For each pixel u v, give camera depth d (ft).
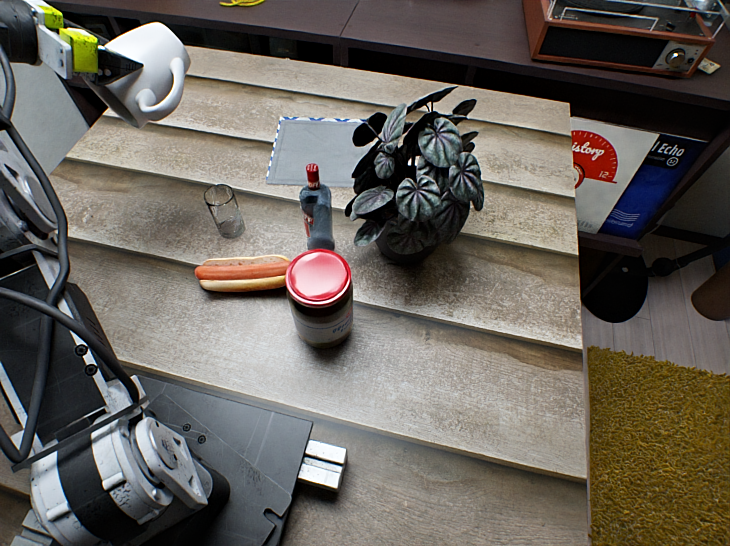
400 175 1.529
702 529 3.780
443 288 1.853
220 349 1.691
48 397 0.874
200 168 2.239
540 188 2.182
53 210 0.985
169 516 1.030
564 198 2.147
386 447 1.498
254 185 2.174
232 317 1.768
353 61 3.268
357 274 1.888
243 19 3.087
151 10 3.166
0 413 1.542
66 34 1.098
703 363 4.732
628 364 4.686
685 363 4.731
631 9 2.594
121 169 2.233
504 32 3.021
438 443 1.506
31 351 0.876
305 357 1.677
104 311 1.777
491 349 1.701
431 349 1.699
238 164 2.256
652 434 4.274
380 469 1.459
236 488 1.259
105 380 0.909
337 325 1.504
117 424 0.864
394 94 2.598
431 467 1.463
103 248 1.954
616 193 3.483
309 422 1.395
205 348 1.693
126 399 0.906
